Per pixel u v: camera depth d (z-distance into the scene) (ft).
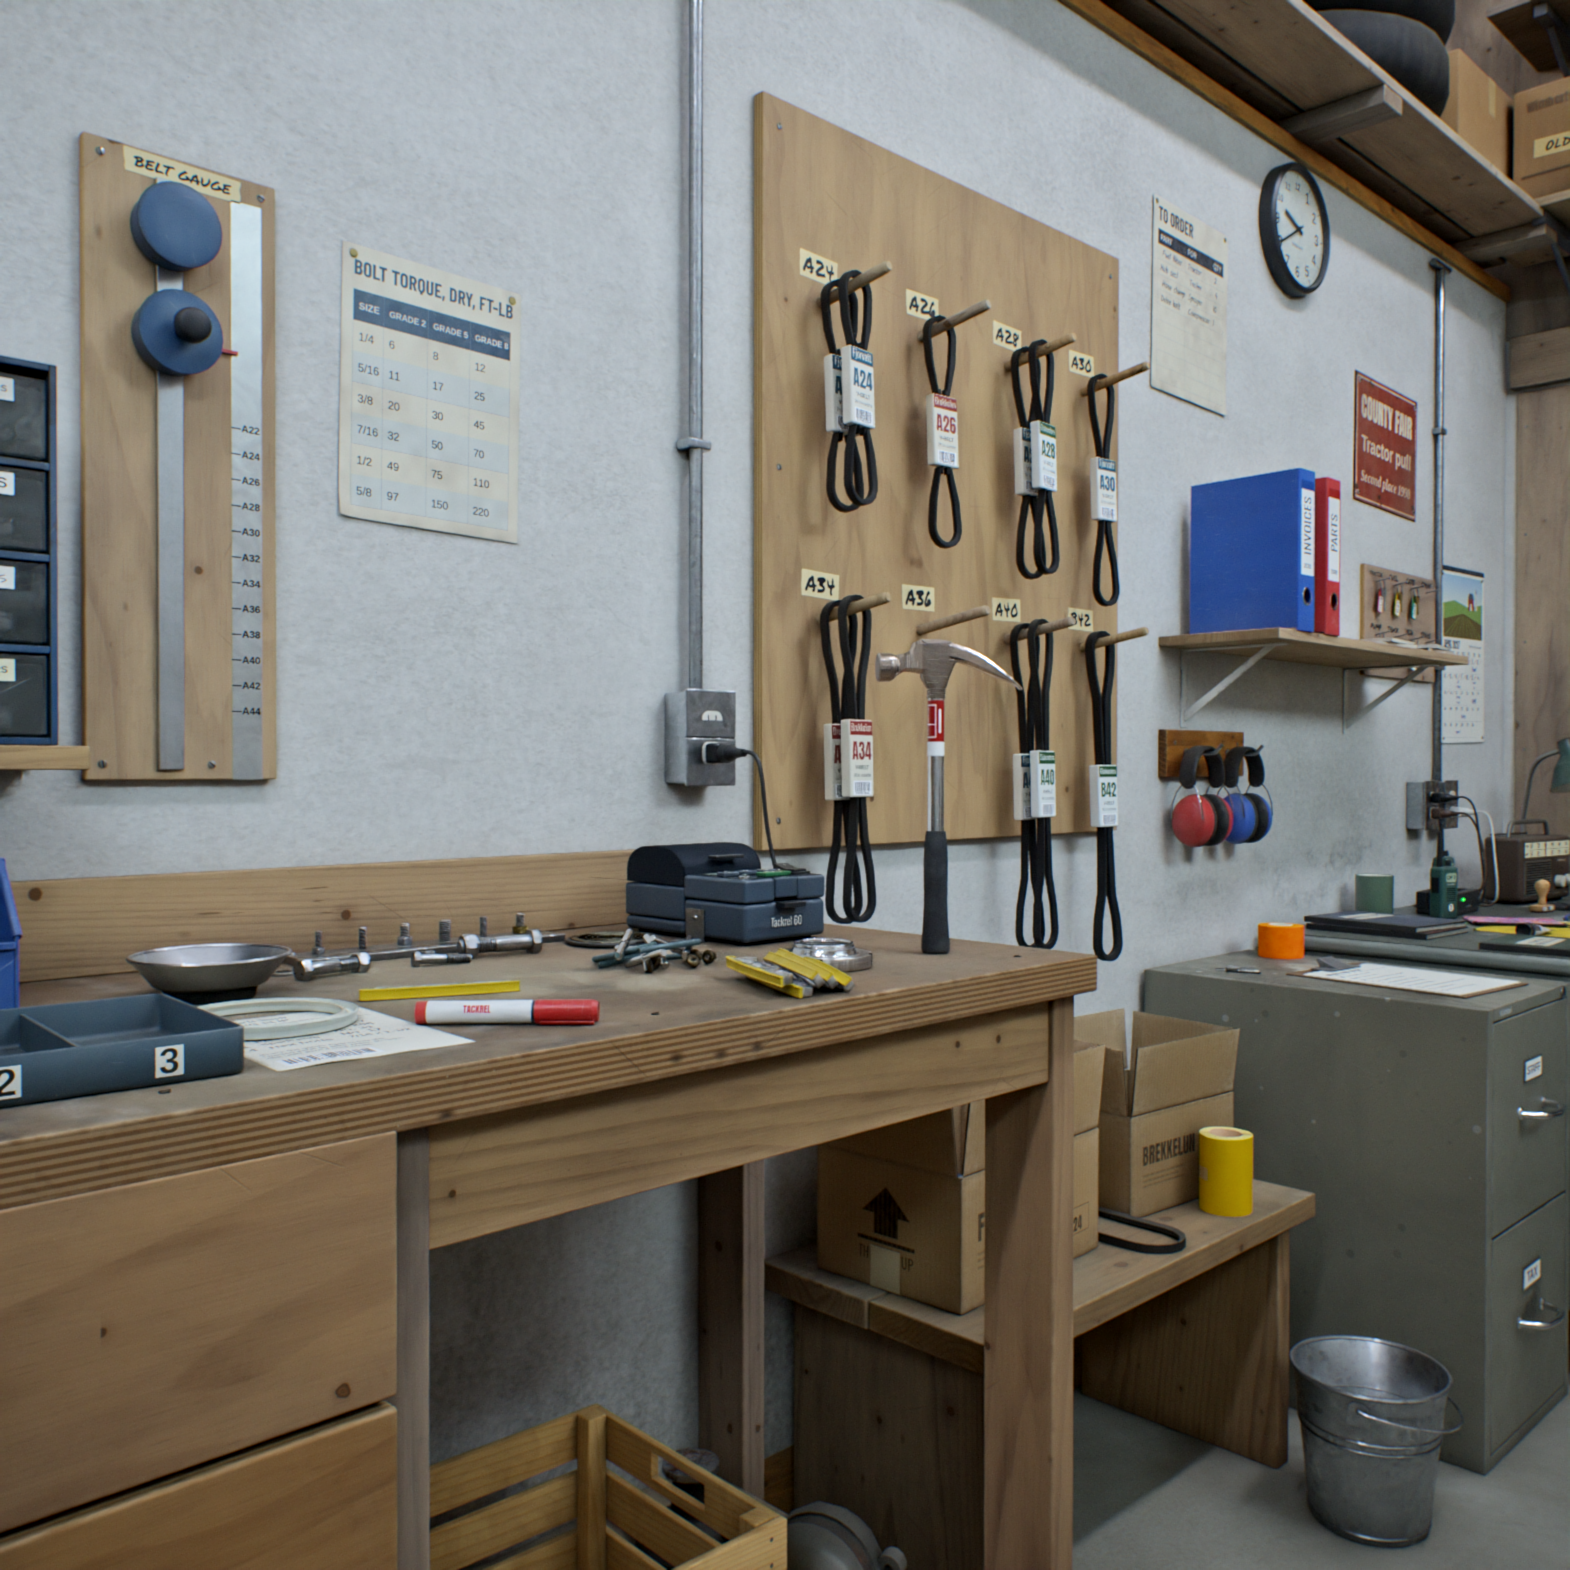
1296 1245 7.639
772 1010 3.578
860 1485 5.924
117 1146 2.447
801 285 6.193
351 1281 2.759
